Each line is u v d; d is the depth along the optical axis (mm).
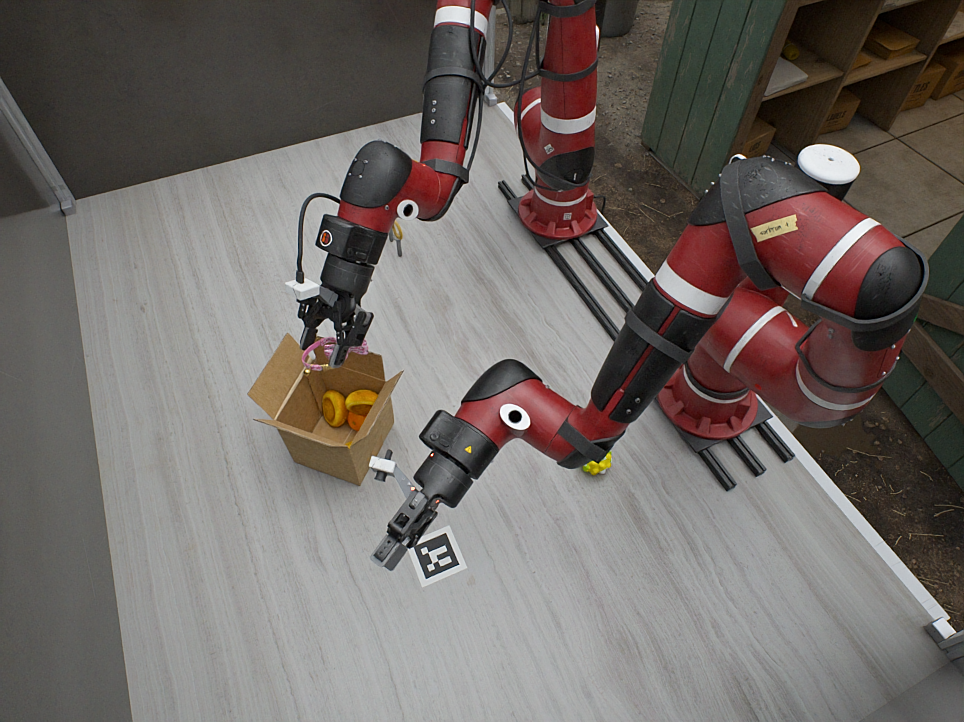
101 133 1688
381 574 1181
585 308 1577
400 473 918
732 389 1254
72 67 1549
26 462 997
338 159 1913
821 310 678
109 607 1105
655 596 1165
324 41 1766
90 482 1227
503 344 1506
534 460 1326
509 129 2018
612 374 848
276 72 1770
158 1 1527
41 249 1442
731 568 1198
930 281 2036
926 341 2068
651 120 3039
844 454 2185
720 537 1233
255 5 1625
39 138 1631
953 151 3213
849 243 644
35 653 829
